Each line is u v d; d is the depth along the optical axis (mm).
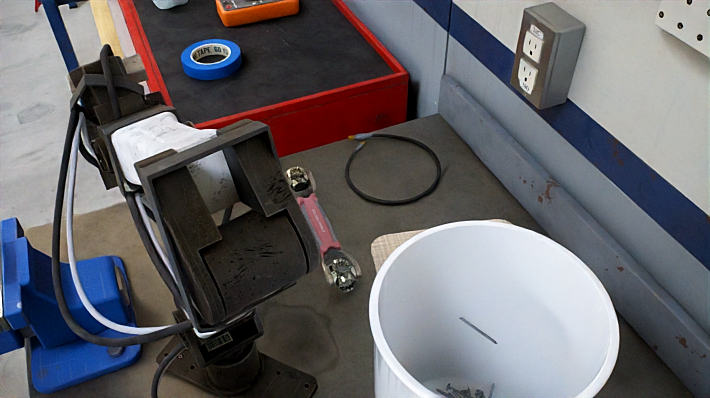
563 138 877
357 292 862
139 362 786
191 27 1378
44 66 2991
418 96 1282
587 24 766
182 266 442
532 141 949
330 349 796
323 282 875
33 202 2311
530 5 858
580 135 840
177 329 479
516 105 961
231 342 713
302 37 1341
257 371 750
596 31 756
